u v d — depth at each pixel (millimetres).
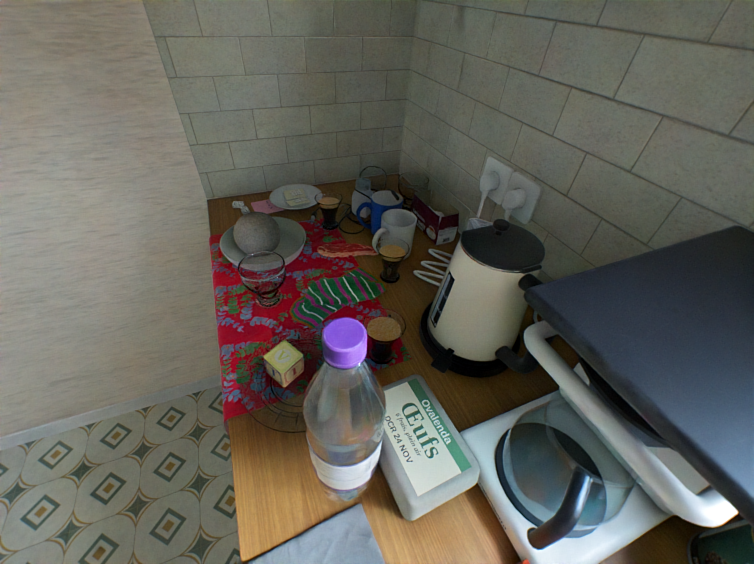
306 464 454
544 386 557
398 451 405
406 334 626
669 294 266
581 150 532
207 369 1428
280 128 909
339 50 842
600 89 484
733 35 351
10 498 1164
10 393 1139
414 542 396
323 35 809
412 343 611
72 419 1311
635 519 389
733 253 308
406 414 440
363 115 970
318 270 747
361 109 958
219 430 1365
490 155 720
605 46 465
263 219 718
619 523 386
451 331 539
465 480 388
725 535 365
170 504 1172
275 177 991
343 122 962
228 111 838
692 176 409
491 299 473
